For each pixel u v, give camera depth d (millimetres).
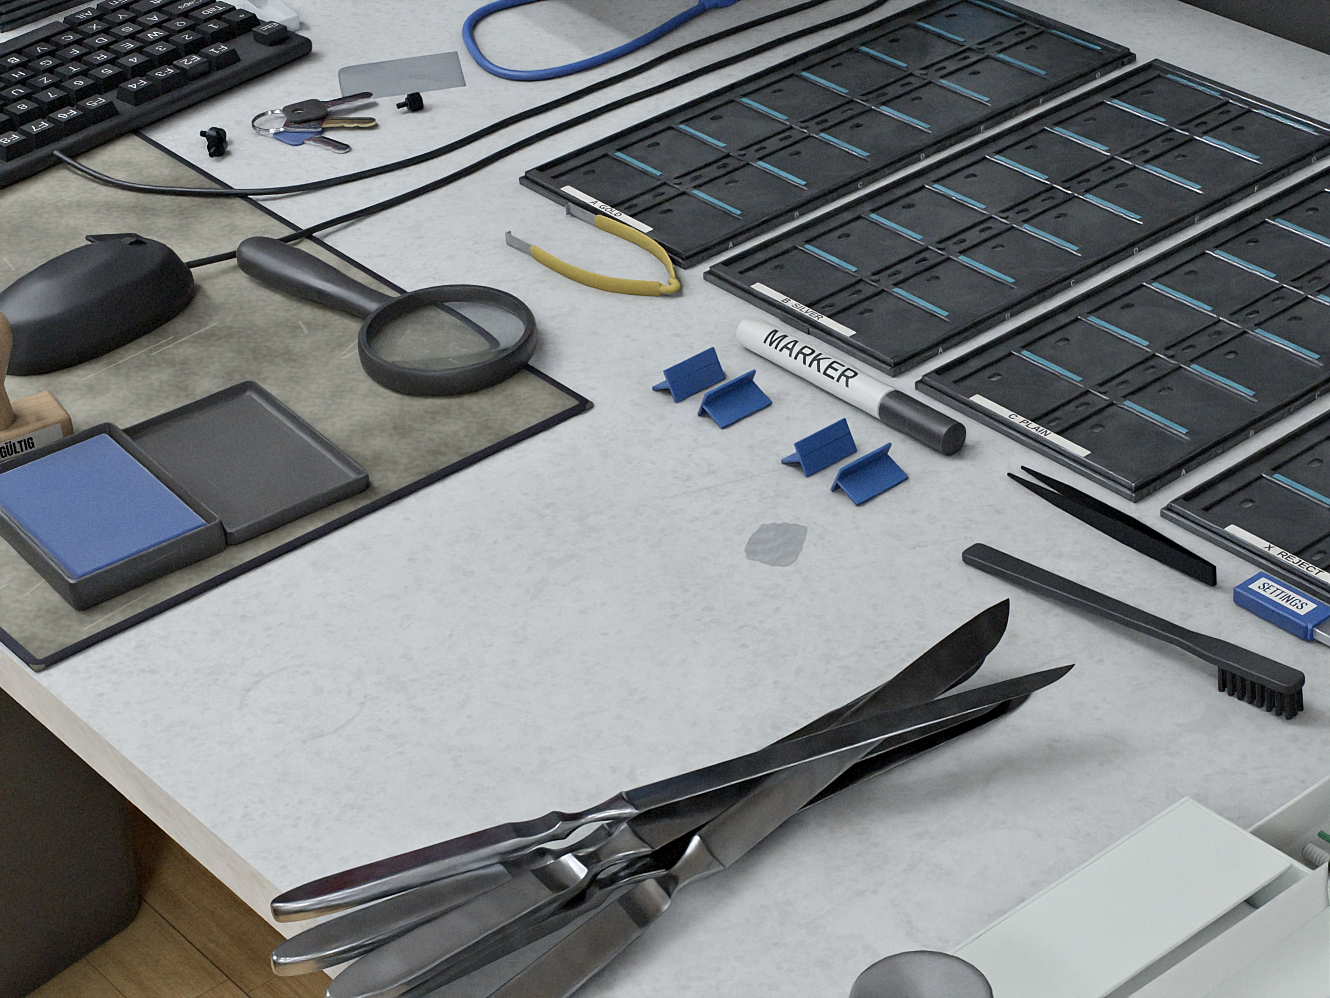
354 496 1304
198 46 1690
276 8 1761
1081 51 1631
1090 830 1083
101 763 1188
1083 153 1528
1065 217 1472
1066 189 1493
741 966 1035
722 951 1042
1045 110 1562
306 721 1173
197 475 1321
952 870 1070
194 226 1532
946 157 1525
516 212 1525
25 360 1408
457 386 1365
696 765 1131
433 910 1039
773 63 1653
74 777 2100
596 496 1294
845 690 1164
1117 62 1613
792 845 1088
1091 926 965
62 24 1719
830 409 1341
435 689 1184
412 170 1574
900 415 1311
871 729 1097
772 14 1700
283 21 1731
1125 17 1670
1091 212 1474
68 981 2164
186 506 1280
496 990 1011
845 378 1336
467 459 1323
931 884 1064
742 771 1084
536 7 1741
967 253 1448
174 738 1169
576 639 1206
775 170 1532
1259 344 1356
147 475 1303
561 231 1504
